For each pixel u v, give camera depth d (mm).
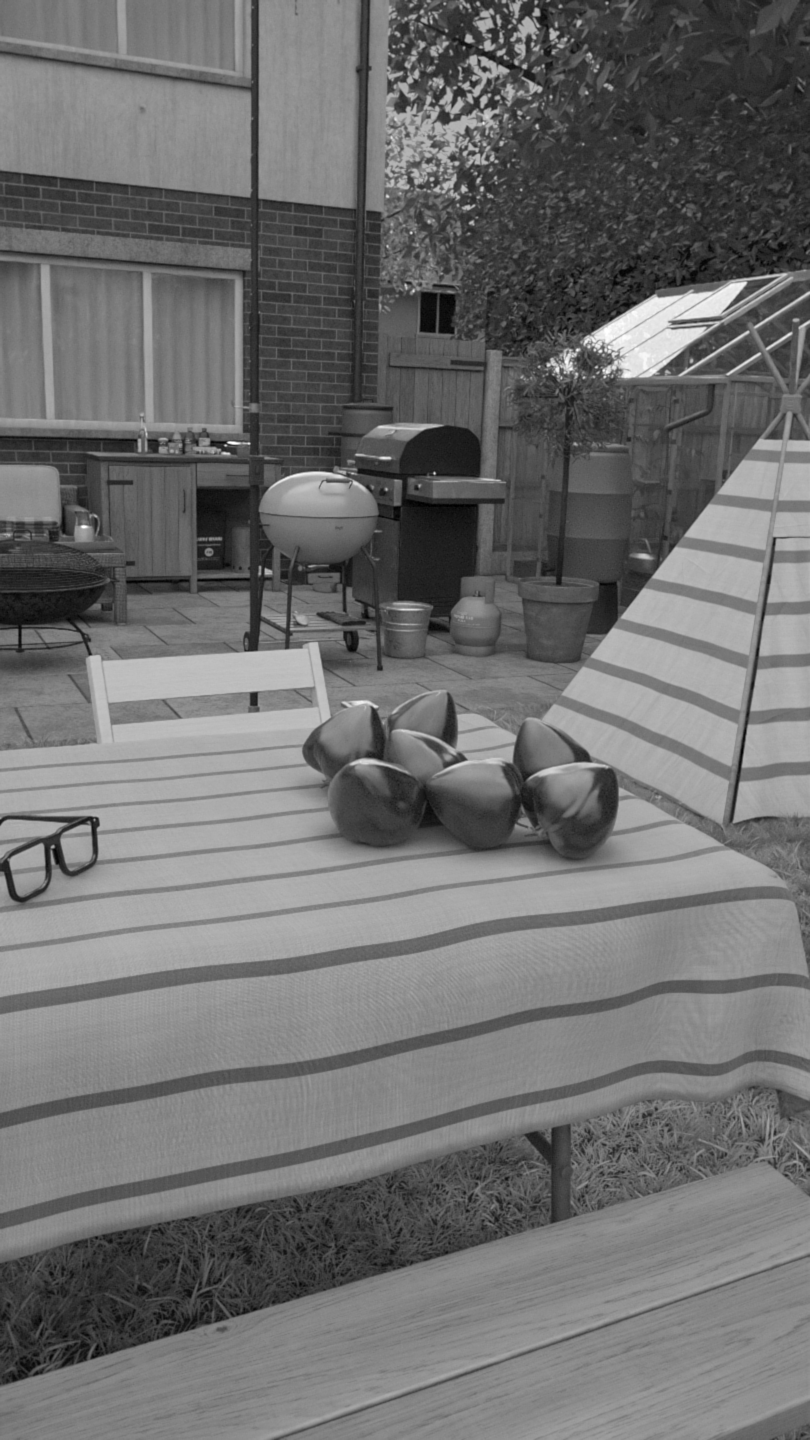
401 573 6748
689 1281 1092
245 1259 1775
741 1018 1244
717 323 7848
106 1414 926
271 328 8507
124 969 989
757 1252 1134
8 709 4911
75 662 5841
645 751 4189
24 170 7633
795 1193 1223
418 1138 1118
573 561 7028
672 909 1203
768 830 3669
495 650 6535
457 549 6854
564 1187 1317
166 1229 1832
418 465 6637
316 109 8268
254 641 4365
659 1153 2052
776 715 3875
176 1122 1013
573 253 13995
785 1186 1234
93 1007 967
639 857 1292
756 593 3968
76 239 7855
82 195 7813
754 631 3915
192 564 8097
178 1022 994
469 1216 1885
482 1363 990
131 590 8208
